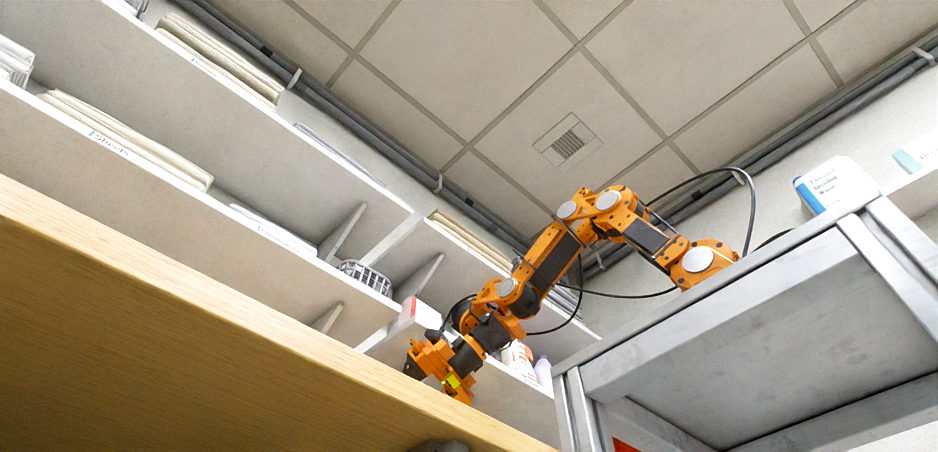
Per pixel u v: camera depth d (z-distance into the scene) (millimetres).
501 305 1010
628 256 2421
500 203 2415
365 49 1933
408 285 1565
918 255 381
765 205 2011
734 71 1983
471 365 920
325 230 1466
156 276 425
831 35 1890
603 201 897
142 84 1175
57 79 1169
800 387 614
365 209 1415
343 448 601
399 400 533
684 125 2138
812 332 544
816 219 456
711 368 589
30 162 890
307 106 1890
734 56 1944
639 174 2302
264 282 1088
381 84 2024
